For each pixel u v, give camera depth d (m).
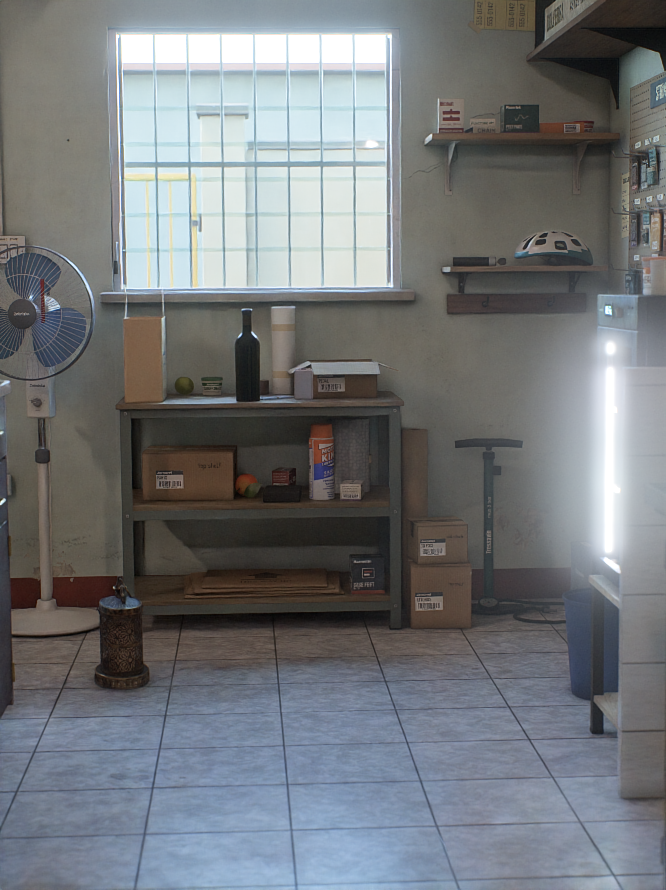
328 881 3.065
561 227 5.613
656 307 3.550
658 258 3.784
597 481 3.974
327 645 5.031
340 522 5.670
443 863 3.155
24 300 5.092
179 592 5.333
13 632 5.180
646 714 3.517
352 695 4.428
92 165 5.495
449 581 5.241
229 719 4.197
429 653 4.914
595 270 5.384
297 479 5.646
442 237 5.592
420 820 3.406
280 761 3.829
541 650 4.942
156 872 3.119
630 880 3.059
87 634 5.215
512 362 5.651
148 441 5.601
